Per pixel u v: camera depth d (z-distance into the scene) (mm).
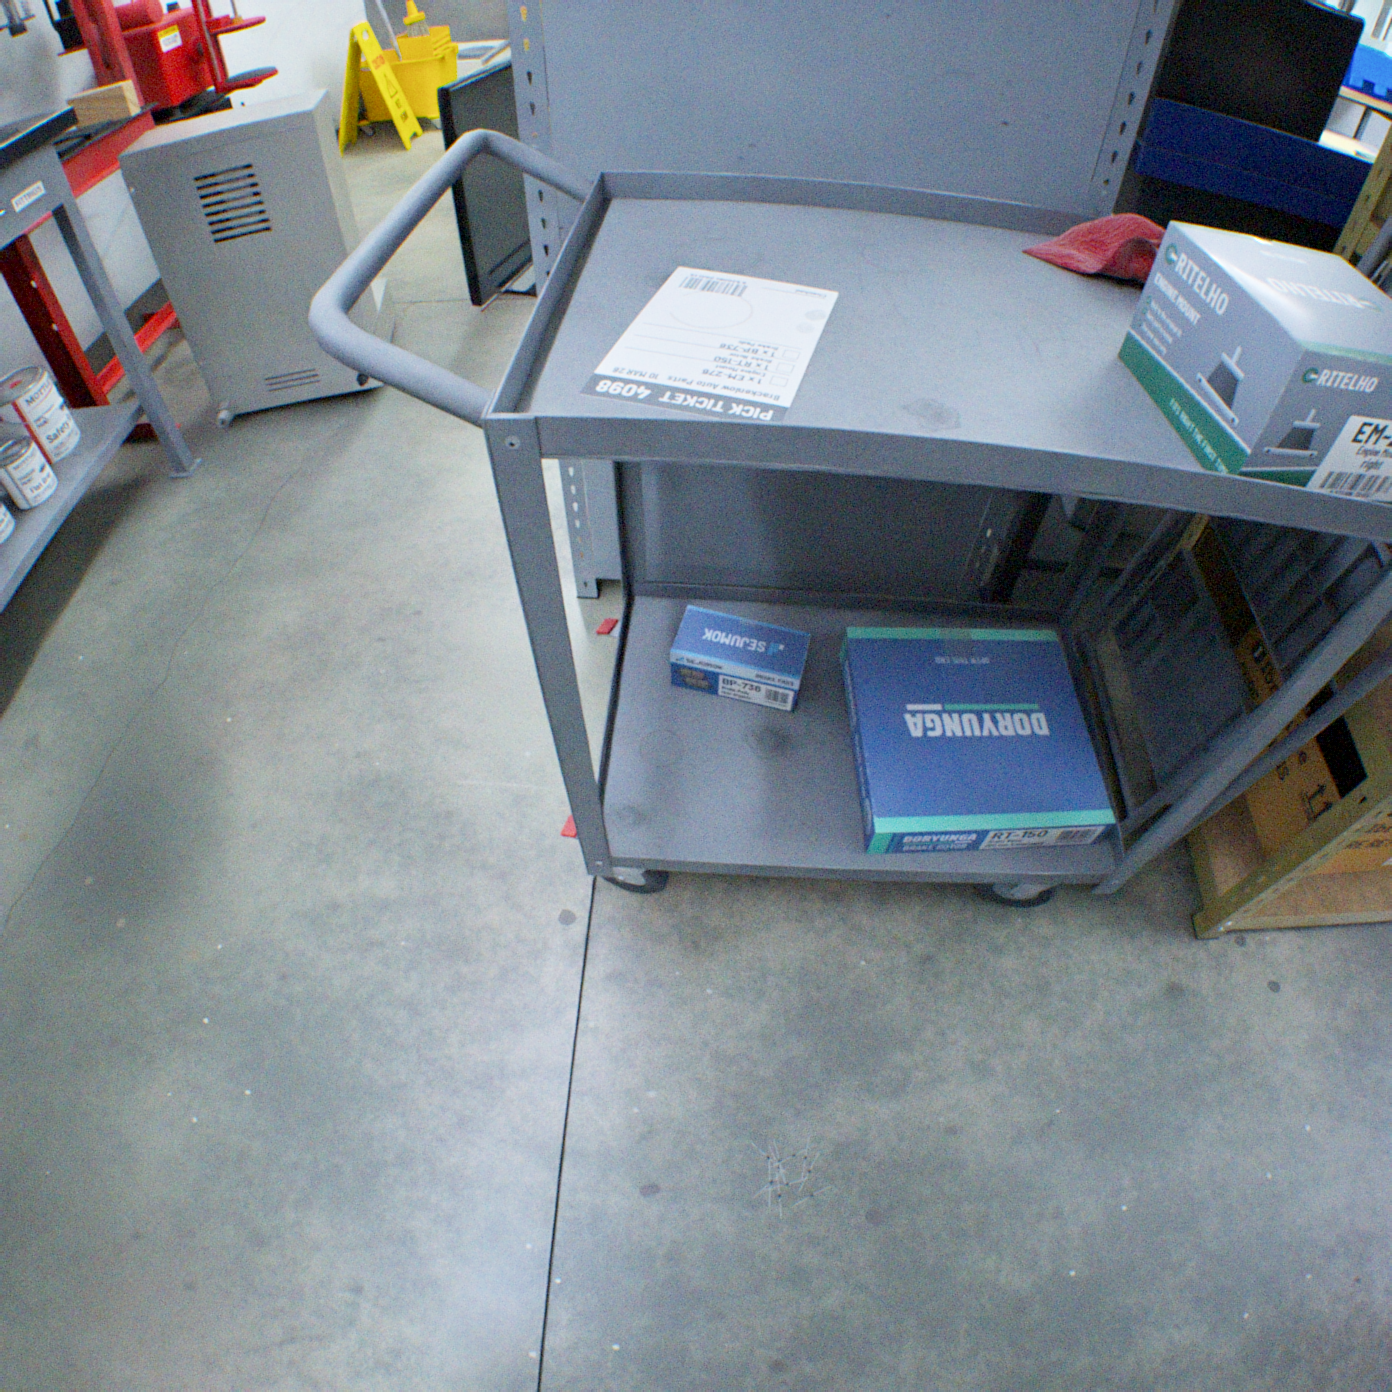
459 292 2267
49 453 1466
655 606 1244
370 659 1426
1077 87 737
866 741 1032
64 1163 878
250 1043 1015
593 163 865
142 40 1642
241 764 1287
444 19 3685
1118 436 524
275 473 1749
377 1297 832
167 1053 993
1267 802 1135
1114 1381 770
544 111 811
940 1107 1000
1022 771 1008
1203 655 1038
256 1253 847
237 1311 798
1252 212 860
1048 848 1013
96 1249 815
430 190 563
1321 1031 1032
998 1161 953
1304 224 856
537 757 1314
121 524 1655
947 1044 1051
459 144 624
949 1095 1009
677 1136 978
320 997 1064
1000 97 761
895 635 1137
